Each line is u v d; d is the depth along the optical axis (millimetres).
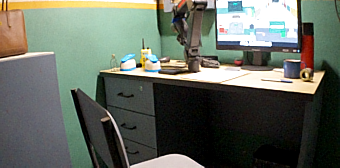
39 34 1217
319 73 1164
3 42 881
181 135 1560
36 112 889
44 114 917
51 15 1256
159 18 1943
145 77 1291
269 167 1222
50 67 920
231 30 1393
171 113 1456
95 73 1539
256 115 1554
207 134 1822
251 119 1581
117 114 1552
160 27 1957
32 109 875
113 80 1511
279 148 1372
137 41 1789
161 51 1998
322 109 1305
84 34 1442
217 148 1839
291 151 1326
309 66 1184
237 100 1622
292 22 1163
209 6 1557
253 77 1122
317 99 990
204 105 1741
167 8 1768
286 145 1490
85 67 1476
